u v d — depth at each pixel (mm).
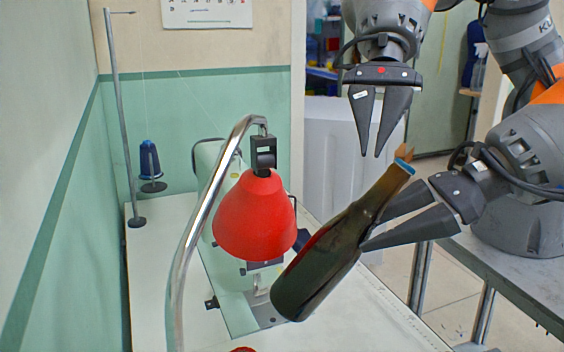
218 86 1311
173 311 252
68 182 413
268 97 1397
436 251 2310
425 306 1856
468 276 2076
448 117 3822
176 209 1216
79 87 635
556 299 800
